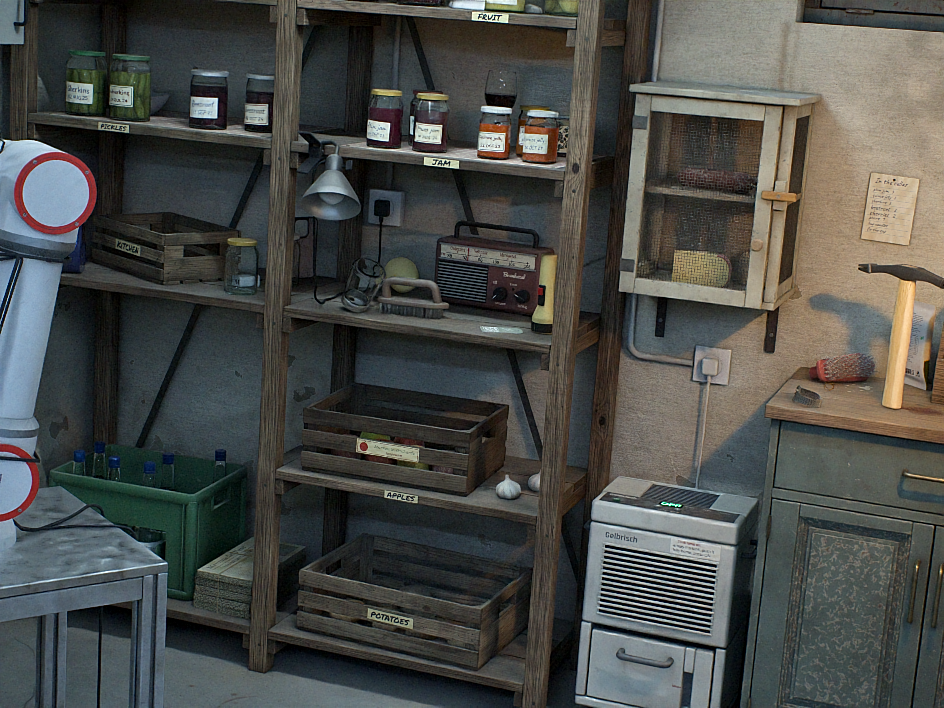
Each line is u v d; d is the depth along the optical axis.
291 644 4.170
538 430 4.123
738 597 3.724
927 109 3.675
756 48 3.780
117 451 4.419
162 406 4.480
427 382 4.203
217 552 4.218
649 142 3.882
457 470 3.767
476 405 4.030
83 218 2.409
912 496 3.402
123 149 4.354
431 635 3.921
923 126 3.685
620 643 3.753
